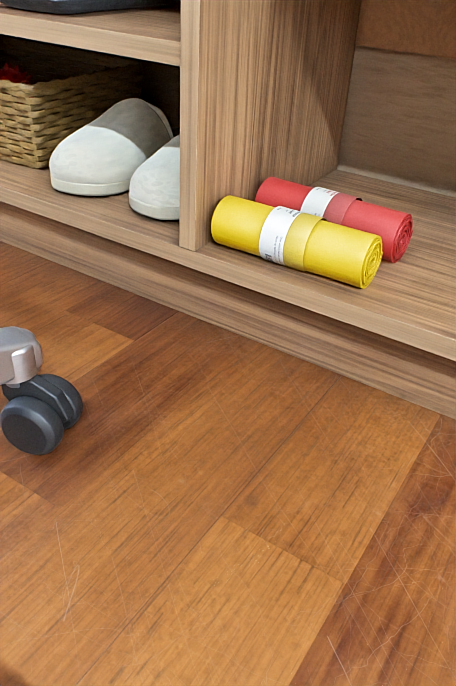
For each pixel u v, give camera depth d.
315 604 0.382
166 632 0.362
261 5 0.535
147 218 0.639
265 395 0.553
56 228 0.717
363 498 0.457
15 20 0.575
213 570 0.399
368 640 0.364
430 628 0.373
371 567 0.407
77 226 0.652
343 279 0.526
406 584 0.398
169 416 0.522
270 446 0.498
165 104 0.930
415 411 0.545
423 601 0.388
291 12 0.581
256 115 0.591
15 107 0.702
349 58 0.725
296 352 0.603
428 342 0.486
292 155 0.685
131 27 0.547
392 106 0.750
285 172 0.685
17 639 0.353
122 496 0.446
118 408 0.527
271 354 0.608
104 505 0.438
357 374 0.575
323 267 0.527
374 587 0.394
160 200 0.616
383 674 0.348
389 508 0.450
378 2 0.691
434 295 0.532
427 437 0.517
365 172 0.806
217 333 0.634
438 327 0.488
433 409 0.546
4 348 0.428
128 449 0.487
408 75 0.724
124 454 0.482
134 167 0.693
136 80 0.828
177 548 0.411
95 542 0.412
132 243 0.618
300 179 0.724
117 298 0.683
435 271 0.571
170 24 0.579
